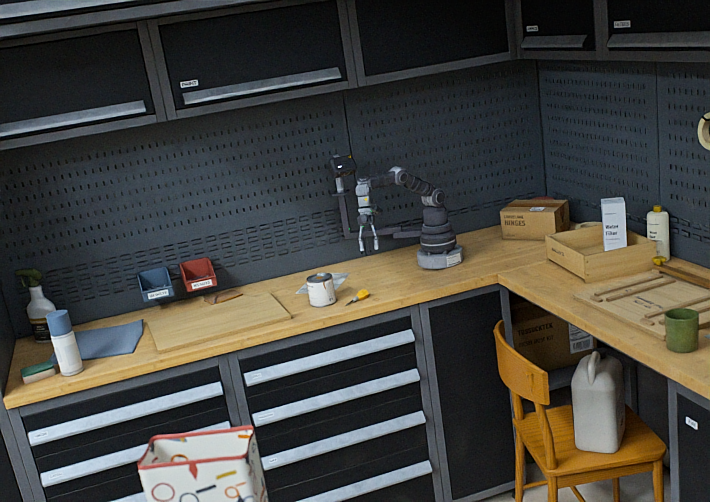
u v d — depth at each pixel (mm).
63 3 2146
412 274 2909
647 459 2466
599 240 2857
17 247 2777
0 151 2685
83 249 2848
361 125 3057
